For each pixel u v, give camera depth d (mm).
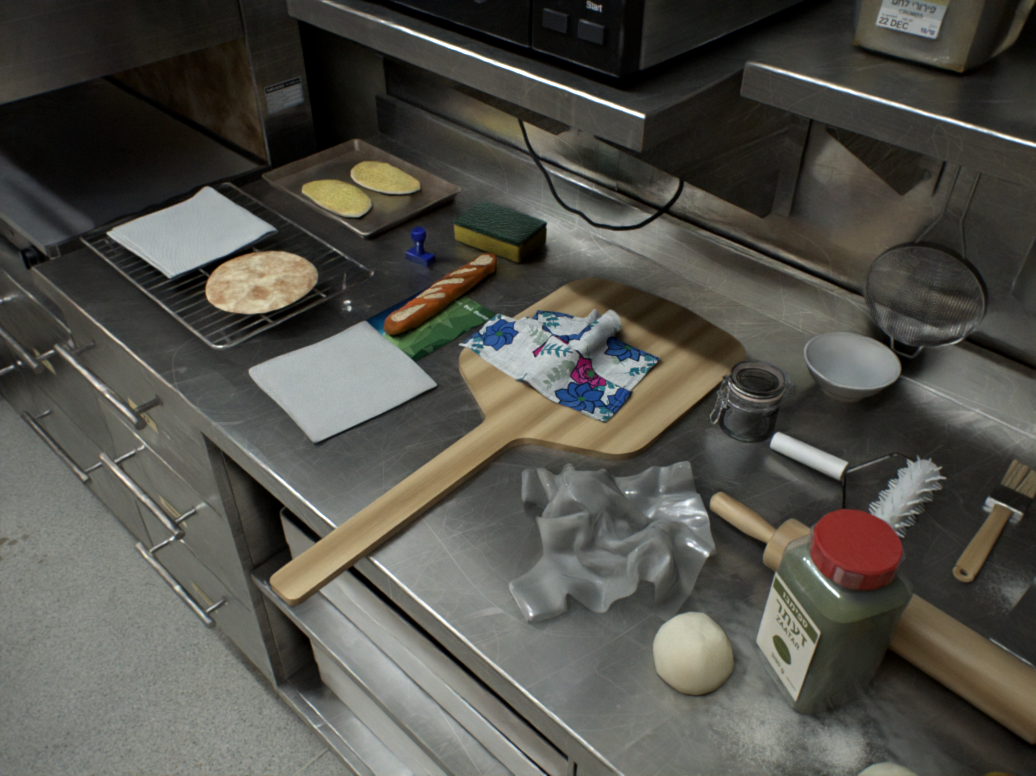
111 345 1305
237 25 1574
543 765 1131
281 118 1721
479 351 1241
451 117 1666
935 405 1176
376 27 1005
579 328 1275
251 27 1594
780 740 820
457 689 1211
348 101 1861
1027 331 1097
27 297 1624
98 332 1322
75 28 1388
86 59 1420
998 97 780
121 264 1433
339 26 1051
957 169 1005
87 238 1426
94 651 1936
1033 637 900
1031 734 794
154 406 1331
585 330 1222
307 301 1356
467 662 917
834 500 1047
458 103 1634
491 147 1588
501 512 1031
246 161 1772
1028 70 828
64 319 1559
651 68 887
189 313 1331
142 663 1913
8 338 1673
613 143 919
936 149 765
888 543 750
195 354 1256
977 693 819
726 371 1219
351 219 1542
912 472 1031
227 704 1840
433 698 1296
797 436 1130
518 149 1579
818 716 838
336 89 1871
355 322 1315
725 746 816
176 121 1914
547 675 870
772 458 1100
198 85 1804
